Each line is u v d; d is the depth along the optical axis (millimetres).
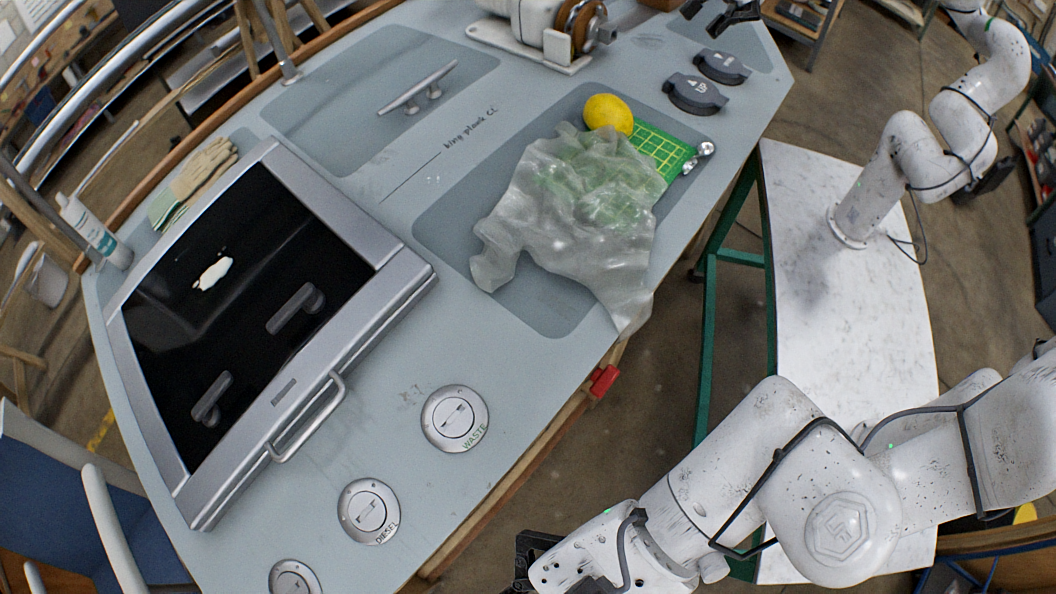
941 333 1313
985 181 1347
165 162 755
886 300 689
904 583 879
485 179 683
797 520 184
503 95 787
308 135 772
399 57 883
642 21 926
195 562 403
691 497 243
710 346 1155
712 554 230
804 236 765
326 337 515
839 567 152
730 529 227
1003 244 1513
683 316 1424
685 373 1332
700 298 1452
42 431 343
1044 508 784
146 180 733
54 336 1474
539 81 805
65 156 2450
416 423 508
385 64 873
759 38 909
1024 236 1538
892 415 234
